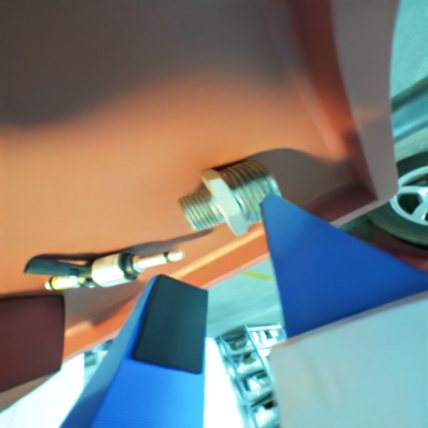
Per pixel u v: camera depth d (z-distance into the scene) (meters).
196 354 0.081
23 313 0.162
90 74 0.076
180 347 0.079
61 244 0.136
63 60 0.072
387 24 0.071
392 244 1.520
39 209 0.112
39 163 0.094
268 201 0.068
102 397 0.064
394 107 0.119
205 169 0.121
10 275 0.145
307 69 0.092
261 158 0.127
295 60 0.090
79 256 0.150
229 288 2.963
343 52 0.072
